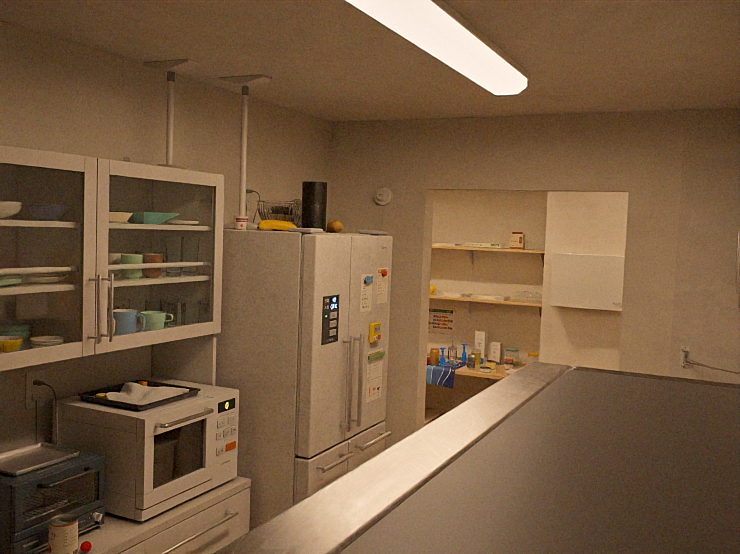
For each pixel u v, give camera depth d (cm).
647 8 185.4
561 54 235.5
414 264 386.2
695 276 326.9
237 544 26.7
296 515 29.5
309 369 259.5
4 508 193.8
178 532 232.9
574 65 250.0
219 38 231.2
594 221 458.3
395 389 394.0
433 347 559.3
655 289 334.7
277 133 355.6
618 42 218.6
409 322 388.8
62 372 245.9
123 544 211.3
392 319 393.1
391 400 395.3
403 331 390.5
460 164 372.9
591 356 462.4
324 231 294.4
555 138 351.6
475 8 190.6
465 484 33.9
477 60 219.8
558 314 470.4
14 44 224.2
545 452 39.4
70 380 249.1
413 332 388.0
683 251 328.7
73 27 224.4
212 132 311.4
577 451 39.8
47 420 241.6
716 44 216.8
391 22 179.9
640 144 335.0
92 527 217.2
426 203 384.1
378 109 356.6
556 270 459.1
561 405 50.4
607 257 445.4
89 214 212.0
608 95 300.4
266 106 345.9
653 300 335.3
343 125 401.3
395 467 35.9
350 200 401.2
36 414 236.2
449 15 190.1
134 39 236.4
